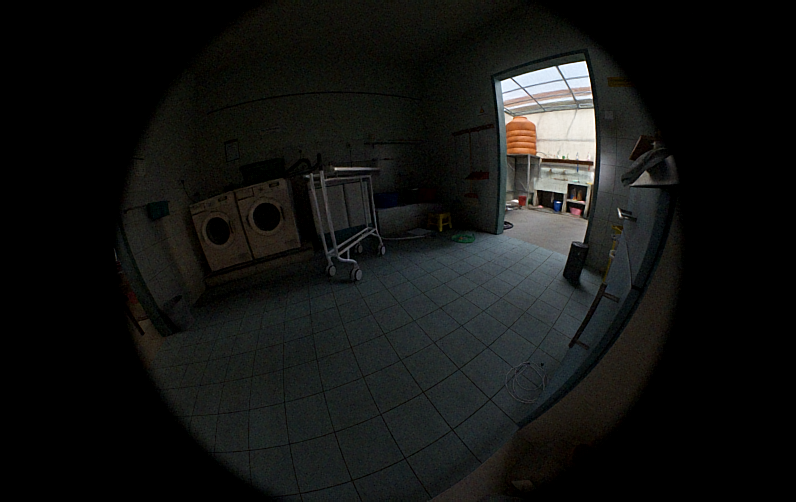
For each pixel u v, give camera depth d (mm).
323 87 1909
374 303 1195
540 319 841
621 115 554
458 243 2068
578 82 1595
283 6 585
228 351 714
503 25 933
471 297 1150
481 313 994
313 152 2211
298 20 855
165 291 737
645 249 105
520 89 2593
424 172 3187
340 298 1266
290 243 1844
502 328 854
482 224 2420
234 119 1472
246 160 1772
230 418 364
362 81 2120
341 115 2200
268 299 1257
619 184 792
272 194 1593
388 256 1899
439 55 1898
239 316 1030
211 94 1122
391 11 1002
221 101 1257
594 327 260
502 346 746
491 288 1208
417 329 947
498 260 1583
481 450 337
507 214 3279
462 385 602
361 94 2202
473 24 1135
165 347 542
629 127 538
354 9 906
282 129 1881
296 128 1972
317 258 2002
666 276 70
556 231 2168
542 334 741
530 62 996
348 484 254
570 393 192
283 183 1616
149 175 583
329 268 1533
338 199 2139
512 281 1244
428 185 3301
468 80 1745
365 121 2398
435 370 693
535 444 245
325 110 2065
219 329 867
